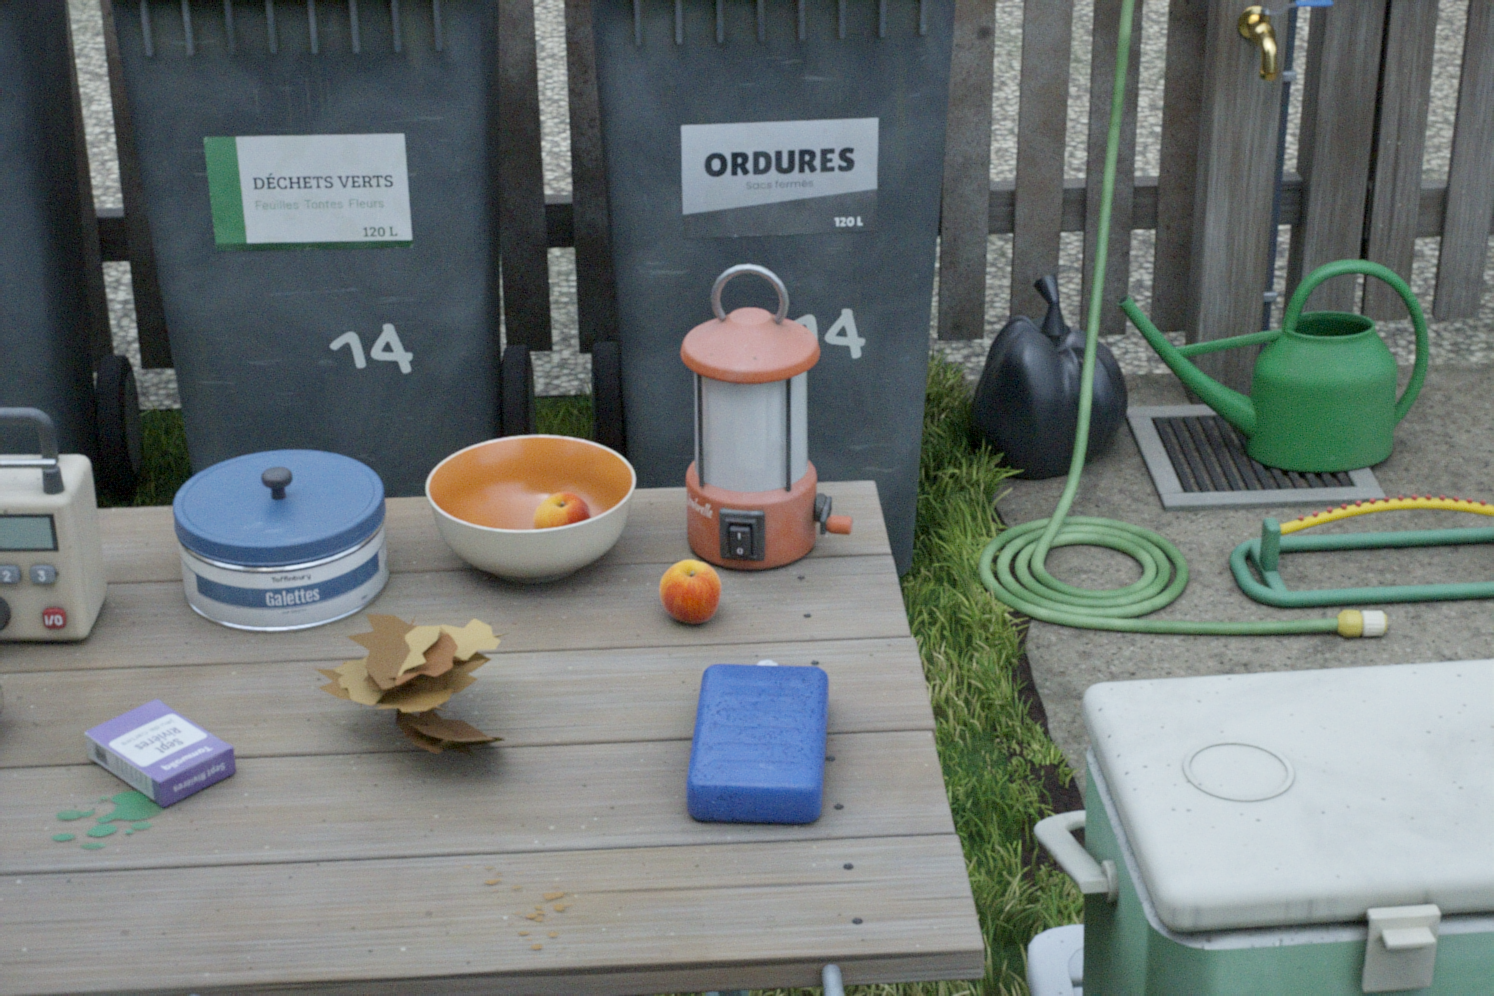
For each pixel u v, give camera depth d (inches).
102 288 162.09
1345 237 165.02
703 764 72.93
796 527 84.70
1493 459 157.88
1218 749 80.68
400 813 73.38
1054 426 153.98
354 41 125.95
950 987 112.50
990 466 154.25
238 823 73.01
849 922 68.93
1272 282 162.50
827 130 130.51
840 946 68.05
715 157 130.67
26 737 76.84
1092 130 161.57
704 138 130.14
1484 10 158.96
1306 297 152.88
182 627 82.20
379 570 83.53
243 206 130.56
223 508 82.61
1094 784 82.95
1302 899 74.91
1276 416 154.63
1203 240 159.71
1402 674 84.36
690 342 83.15
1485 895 75.45
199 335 133.94
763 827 72.67
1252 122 156.35
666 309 134.49
